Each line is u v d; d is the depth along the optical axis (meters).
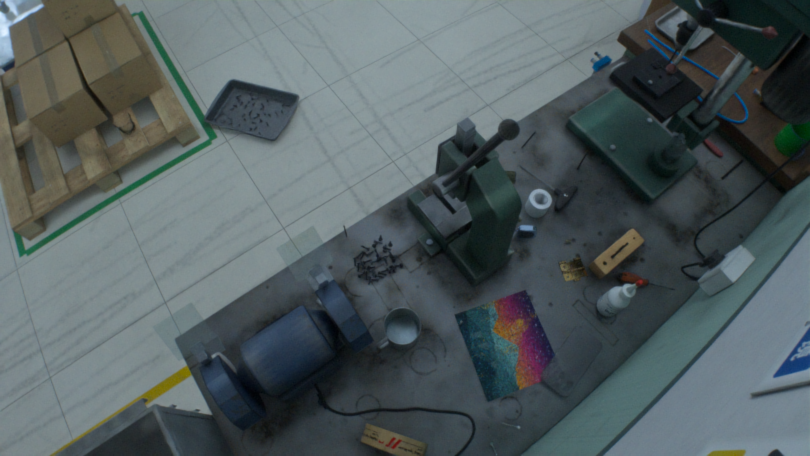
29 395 1.692
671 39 1.411
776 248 0.784
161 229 2.042
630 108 1.301
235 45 2.565
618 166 1.218
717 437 0.364
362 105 2.360
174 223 2.056
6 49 2.484
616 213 1.189
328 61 2.500
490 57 2.520
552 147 1.281
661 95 1.047
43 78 1.981
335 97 2.384
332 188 2.140
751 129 1.264
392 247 1.144
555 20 2.671
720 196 1.216
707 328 0.712
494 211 0.844
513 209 0.861
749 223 1.179
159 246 2.004
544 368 1.011
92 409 1.682
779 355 0.403
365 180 2.160
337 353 1.028
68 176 2.029
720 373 0.493
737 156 1.279
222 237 2.026
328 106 2.357
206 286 1.924
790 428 0.283
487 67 2.485
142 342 1.811
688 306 1.009
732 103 1.307
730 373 0.468
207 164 2.199
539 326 1.054
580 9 2.725
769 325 0.494
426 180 1.230
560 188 1.222
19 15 2.783
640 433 0.527
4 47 2.494
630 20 2.694
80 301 1.882
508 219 0.873
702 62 1.382
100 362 1.768
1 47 2.496
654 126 1.273
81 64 2.013
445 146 0.861
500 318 1.062
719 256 0.885
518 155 1.268
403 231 1.163
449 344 1.039
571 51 2.554
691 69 1.366
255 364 0.826
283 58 2.513
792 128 1.160
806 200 0.907
